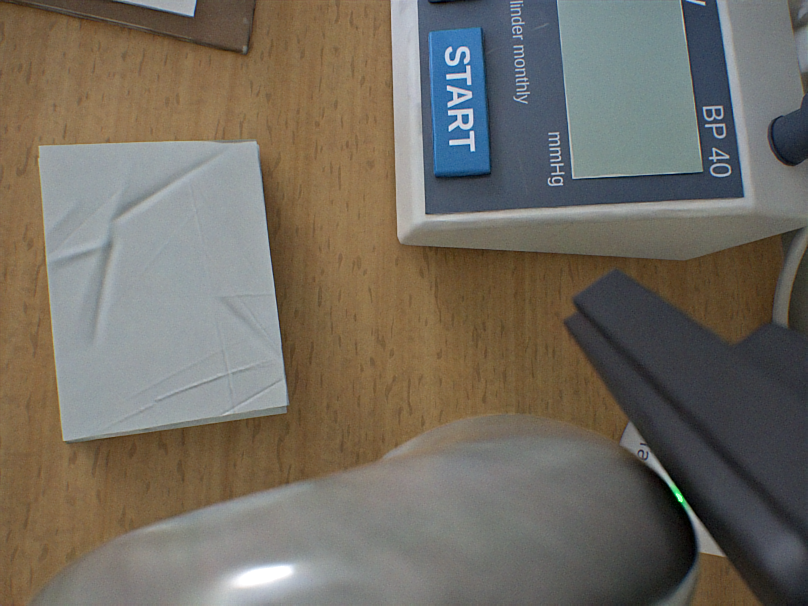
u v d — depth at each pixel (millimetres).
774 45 187
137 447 170
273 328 175
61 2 176
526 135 183
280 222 194
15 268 166
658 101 180
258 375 171
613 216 178
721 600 233
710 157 176
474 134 181
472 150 180
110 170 165
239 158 178
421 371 203
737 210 175
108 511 166
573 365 224
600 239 202
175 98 187
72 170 162
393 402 198
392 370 200
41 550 158
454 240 197
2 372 161
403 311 204
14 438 160
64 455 164
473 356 210
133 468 169
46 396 164
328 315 195
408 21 194
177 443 174
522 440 55
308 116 202
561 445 54
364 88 210
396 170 203
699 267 252
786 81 187
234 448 180
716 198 175
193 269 169
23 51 173
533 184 181
